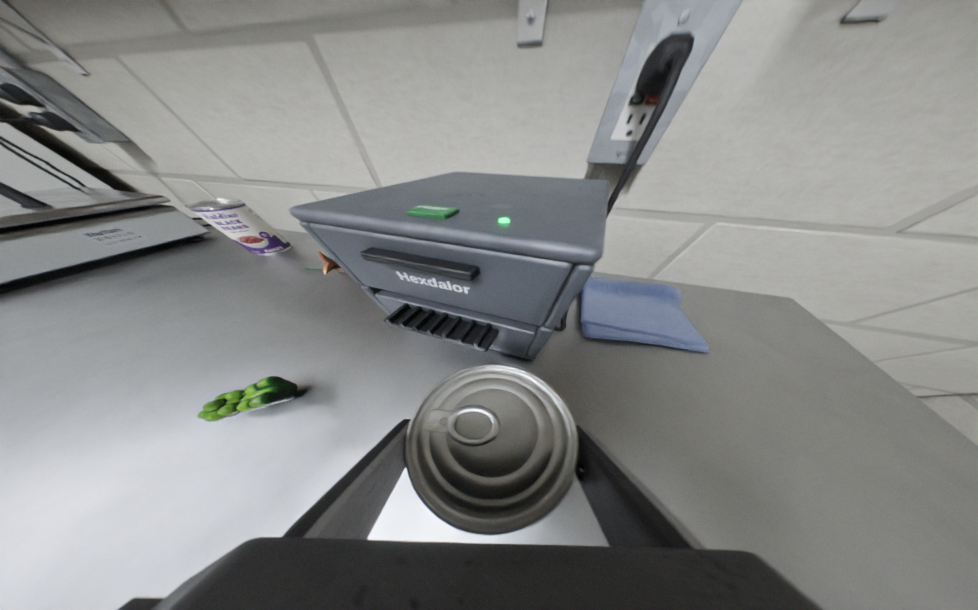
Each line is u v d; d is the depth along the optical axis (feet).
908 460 0.516
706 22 0.478
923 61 0.515
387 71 0.784
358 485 0.172
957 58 0.502
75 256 1.103
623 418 0.585
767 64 0.572
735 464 0.505
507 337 0.589
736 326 0.879
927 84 0.539
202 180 1.605
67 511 0.429
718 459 0.513
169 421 0.564
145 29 0.862
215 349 0.752
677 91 0.575
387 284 0.536
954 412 1.523
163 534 0.406
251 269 1.193
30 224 1.022
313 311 0.919
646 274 1.301
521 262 0.312
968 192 0.682
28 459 0.495
